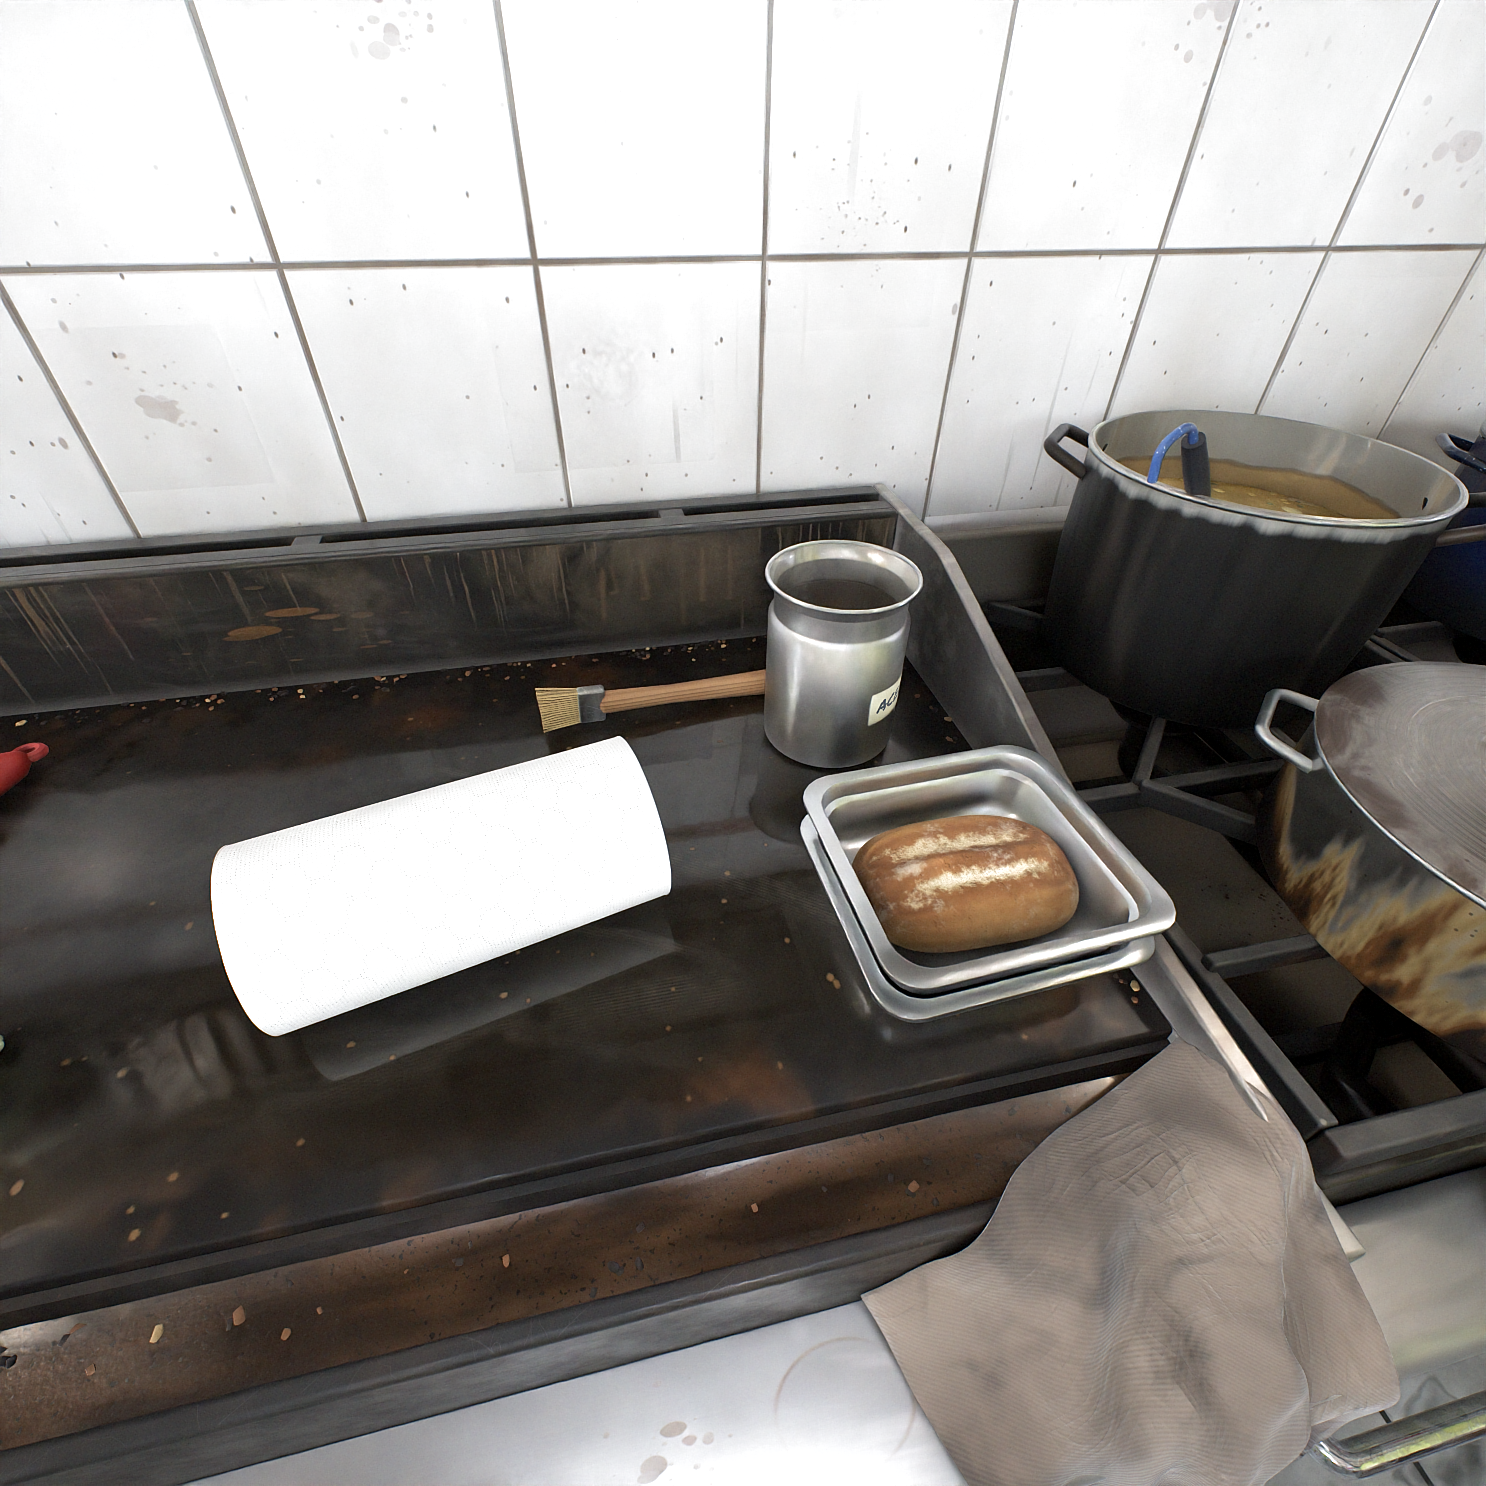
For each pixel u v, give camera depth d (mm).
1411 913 416
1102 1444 329
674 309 653
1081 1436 328
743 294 657
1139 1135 376
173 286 570
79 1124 383
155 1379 329
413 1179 364
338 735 633
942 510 839
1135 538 598
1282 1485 930
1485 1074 562
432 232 583
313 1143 376
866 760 605
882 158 615
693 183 598
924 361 728
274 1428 306
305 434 654
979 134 619
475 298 617
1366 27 629
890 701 580
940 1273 357
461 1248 369
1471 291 806
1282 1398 340
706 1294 325
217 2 483
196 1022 427
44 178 518
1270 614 566
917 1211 383
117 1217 350
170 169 529
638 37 537
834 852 428
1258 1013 714
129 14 479
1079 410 797
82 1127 381
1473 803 427
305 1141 377
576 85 546
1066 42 592
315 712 658
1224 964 465
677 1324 337
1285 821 505
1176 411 722
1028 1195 349
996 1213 344
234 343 601
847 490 753
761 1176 395
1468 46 654
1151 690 647
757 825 554
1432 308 809
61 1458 283
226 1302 350
